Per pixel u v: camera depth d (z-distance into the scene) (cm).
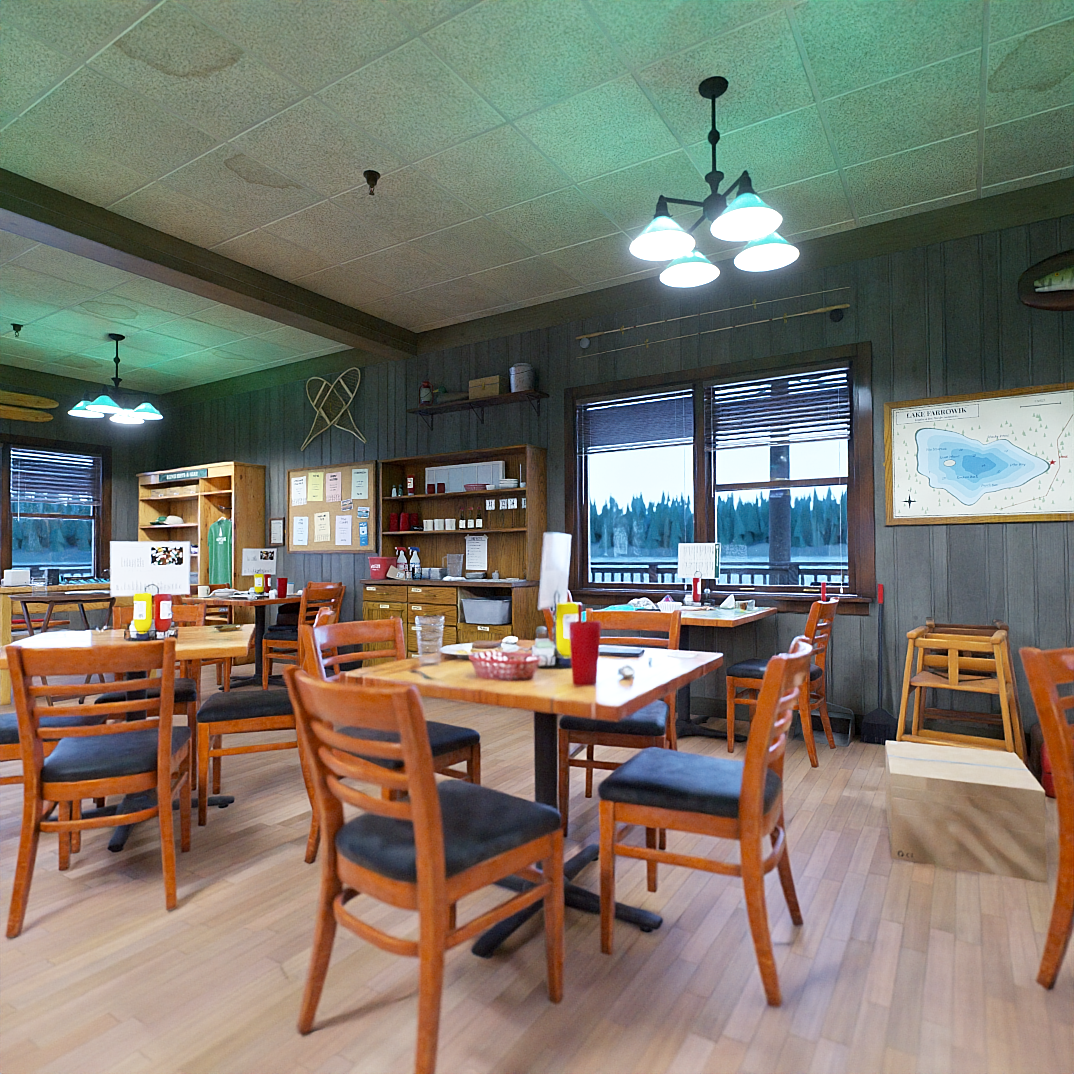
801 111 301.2
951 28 253.8
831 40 259.4
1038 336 362.1
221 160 335.4
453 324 576.0
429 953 134.6
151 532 782.3
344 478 643.8
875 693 401.2
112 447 773.7
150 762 213.2
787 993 168.6
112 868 238.7
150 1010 163.9
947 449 382.7
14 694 196.8
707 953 185.6
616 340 495.2
